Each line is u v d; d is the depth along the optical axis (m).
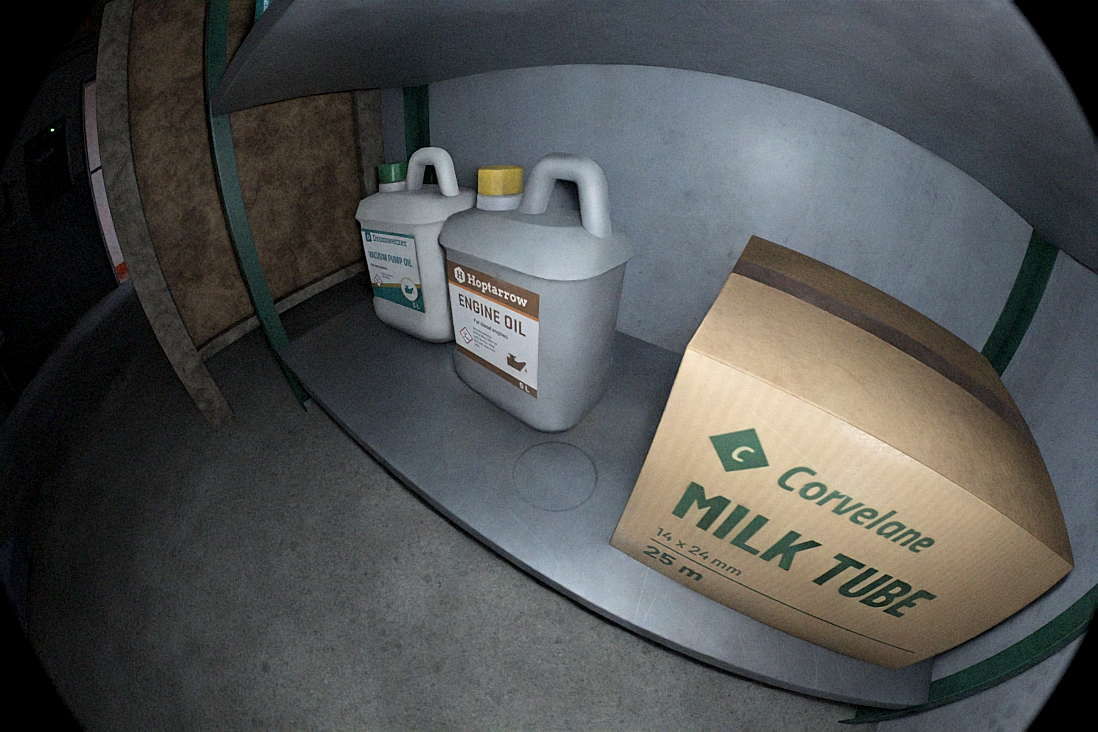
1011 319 0.171
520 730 0.231
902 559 0.114
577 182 0.256
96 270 1.039
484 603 0.346
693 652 0.213
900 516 0.109
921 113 0.112
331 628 0.288
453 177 0.390
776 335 0.163
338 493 0.437
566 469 0.354
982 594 0.071
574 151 0.440
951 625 0.091
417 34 0.193
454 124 0.508
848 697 0.141
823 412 0.121
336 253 0.637
